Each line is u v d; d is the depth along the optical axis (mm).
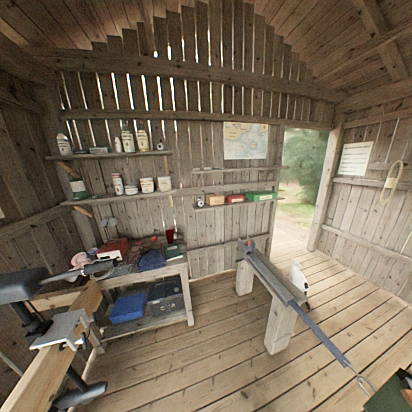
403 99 1175
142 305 1258
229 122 1305
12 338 576
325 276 1752
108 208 1260
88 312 676
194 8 1104
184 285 1106
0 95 606
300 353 1032
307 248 2335
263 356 1035
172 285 1326
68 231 1027
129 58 936
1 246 594
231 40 1138
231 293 1614
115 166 1192
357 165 1600
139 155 1067
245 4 1081
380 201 1344
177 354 1073
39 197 818
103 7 794
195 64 1064
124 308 1230
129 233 1387
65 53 828
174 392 876
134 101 1079
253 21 1138
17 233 639
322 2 956
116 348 1112
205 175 1442
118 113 1039
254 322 1286
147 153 1019
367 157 1497
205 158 1389
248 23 1132
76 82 937
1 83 641
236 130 1348
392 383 386
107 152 983
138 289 1541
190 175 1396
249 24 1137
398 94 1144
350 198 1717
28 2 605
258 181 1652
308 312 1335
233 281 1785
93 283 755
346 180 1706
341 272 1793
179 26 1009
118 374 955
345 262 1848
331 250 2026
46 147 901
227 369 984
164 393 864
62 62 837
